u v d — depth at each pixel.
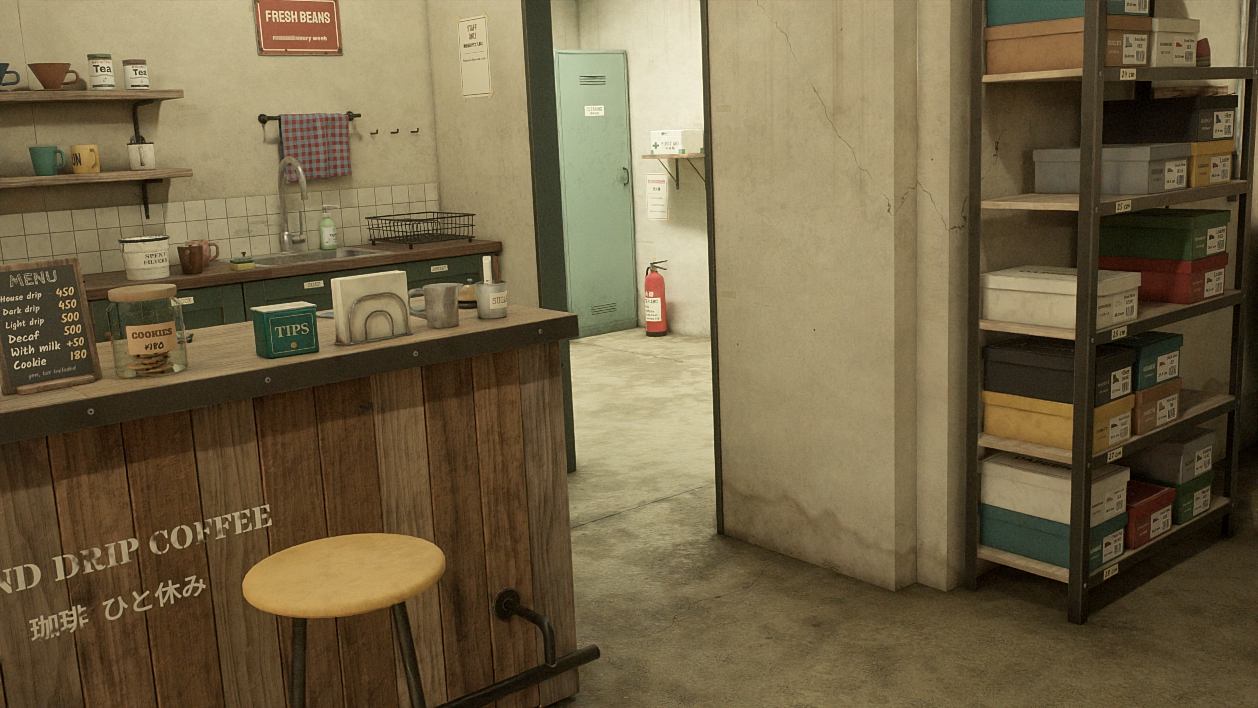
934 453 3.191
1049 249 3.374
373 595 1.693
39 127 3.800
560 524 2.612
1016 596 3.179
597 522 3.929
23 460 1.879
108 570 1.983
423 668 2.420
